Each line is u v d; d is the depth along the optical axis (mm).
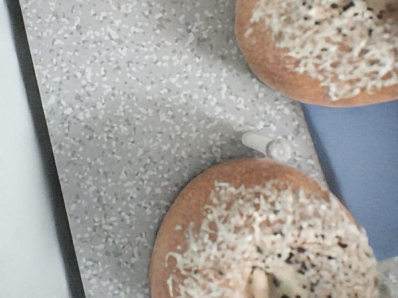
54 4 151
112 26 147
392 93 102
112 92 147
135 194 145
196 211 111
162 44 144
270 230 100
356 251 100
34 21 152
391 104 131
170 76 144
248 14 114
